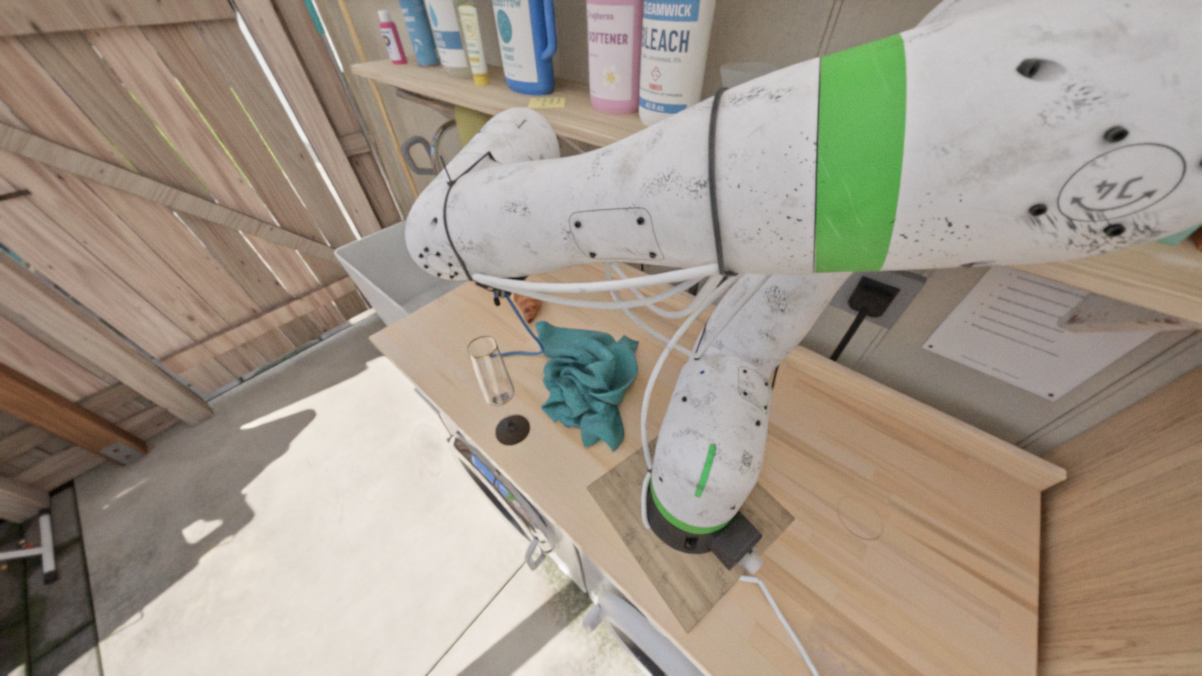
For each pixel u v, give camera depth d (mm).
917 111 161
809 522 609
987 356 682
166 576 1352
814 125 180
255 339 1918
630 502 625
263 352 1973
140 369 1547
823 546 584
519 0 722
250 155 1597
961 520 609
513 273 350
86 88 1230
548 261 320
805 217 195
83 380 1523
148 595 1312
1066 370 619
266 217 1731
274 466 1645
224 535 1448
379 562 1378
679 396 506
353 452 1689
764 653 495
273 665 1178
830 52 597
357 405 1868
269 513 1504
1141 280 346
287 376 2003
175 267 1578
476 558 1385
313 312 2071
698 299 292
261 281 1827
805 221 196
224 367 1877
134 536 1448
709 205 216
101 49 1219
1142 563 453
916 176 166
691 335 914
